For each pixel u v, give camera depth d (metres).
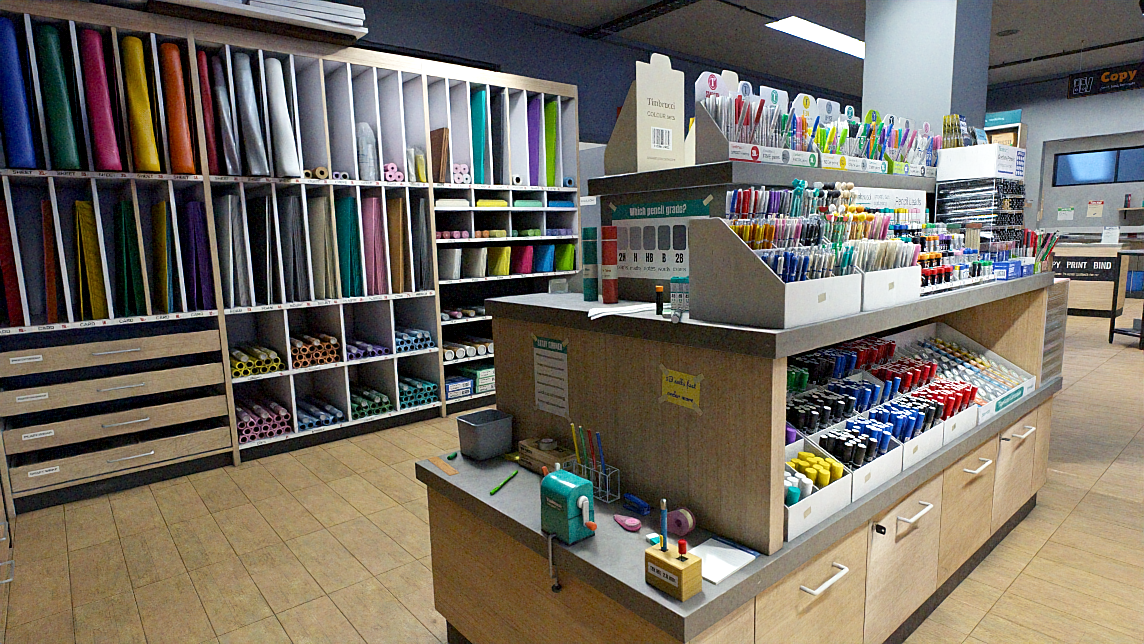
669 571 1.102
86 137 2.865
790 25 5.576
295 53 3.401
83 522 2.759
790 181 1.579
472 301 5.000
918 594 1.798
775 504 1.228
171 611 2.073
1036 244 2.299
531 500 1.520
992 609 1.962
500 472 1.705
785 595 1.301
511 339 1.839
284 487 3.092
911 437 1.696
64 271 2.859
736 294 1.258
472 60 4.866
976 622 1.901
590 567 1.225
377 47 4.386
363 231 3.897
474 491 1.583
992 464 2.138
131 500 2.983
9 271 2.769
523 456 1.733
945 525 1.891
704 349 1.295
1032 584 2.091
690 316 1.355
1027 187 8.083
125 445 3.379
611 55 5.750
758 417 1.213
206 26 3.124
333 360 3.720
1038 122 7.918
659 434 1.422
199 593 2.174
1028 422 2.382
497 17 4.944
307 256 3.545
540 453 1.670
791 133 1.673
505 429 1.835
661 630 1.123
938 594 1.975
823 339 1.260
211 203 3.209
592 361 1.572
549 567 1.319
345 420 3.820
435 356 4.176
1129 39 6.341
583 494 1.302
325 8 3.287
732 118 1.481
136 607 2.101
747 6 5.098
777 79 7.481
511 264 4.460
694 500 1.364
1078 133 7.629
